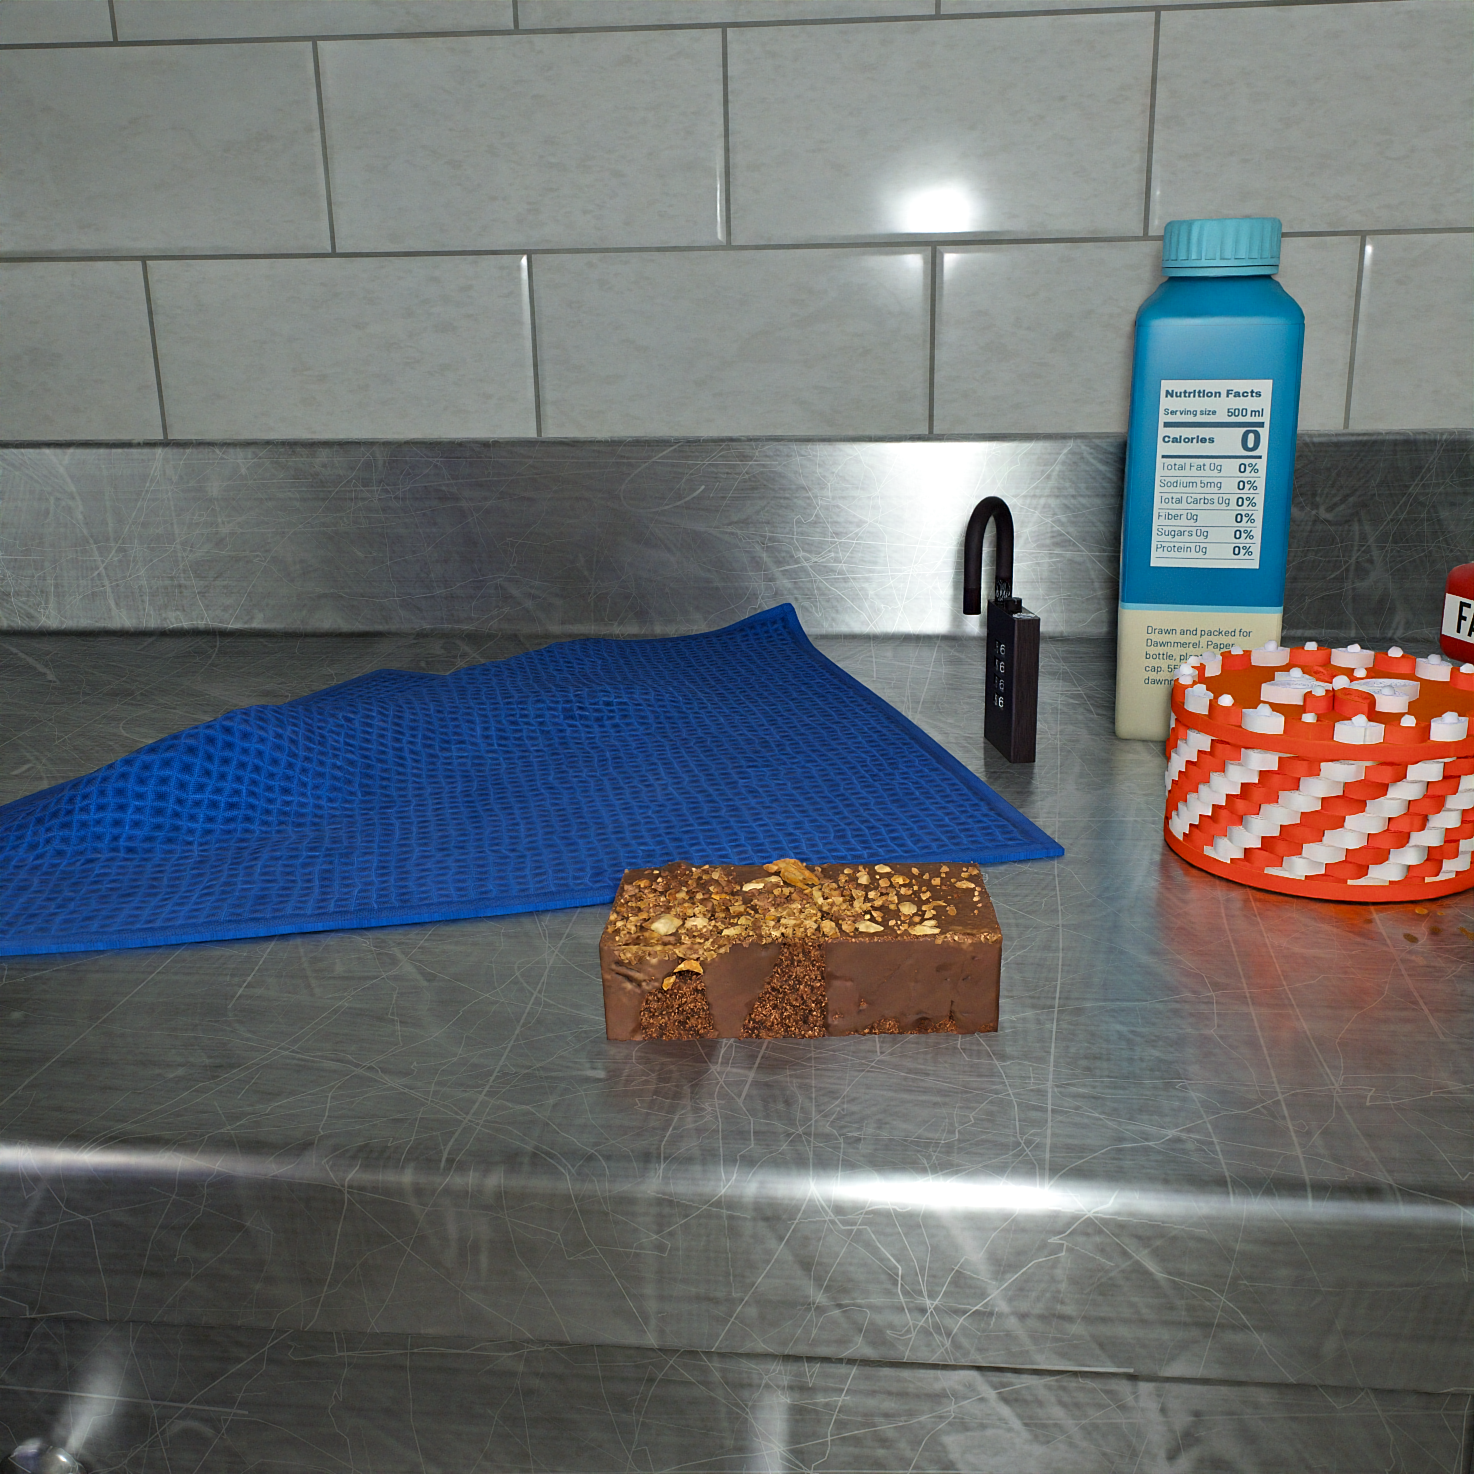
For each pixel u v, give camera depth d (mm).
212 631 846
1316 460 764
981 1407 367
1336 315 767
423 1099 371
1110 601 793
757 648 782
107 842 523
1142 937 451
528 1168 346
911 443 782
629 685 689
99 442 828
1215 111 747
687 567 811
